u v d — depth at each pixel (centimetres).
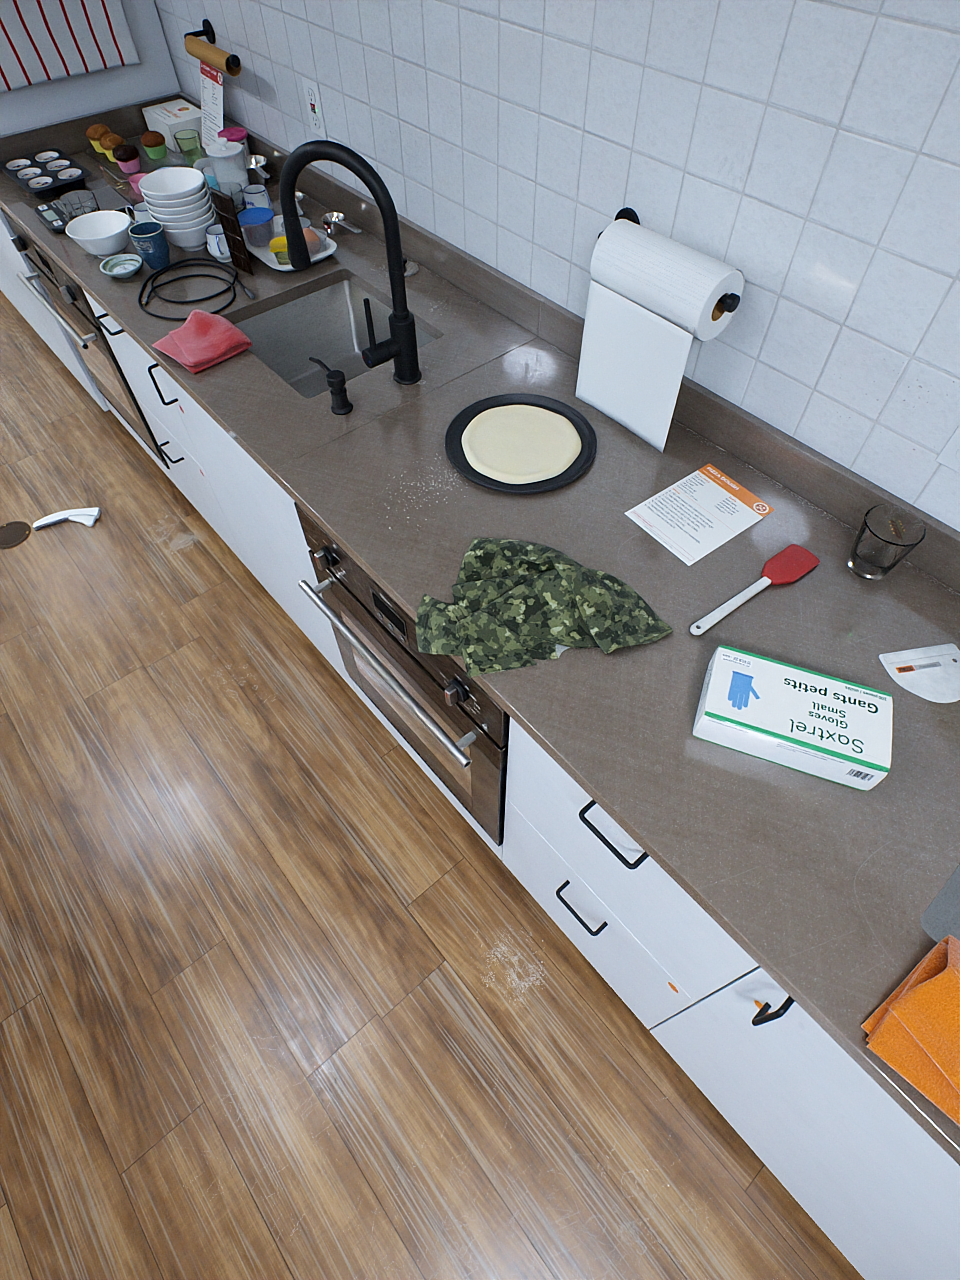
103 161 203.2
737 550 110.0
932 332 90.0
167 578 226.2
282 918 163.1
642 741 90.1
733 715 85.4
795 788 86.1
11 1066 145.7
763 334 108.6
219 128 196.9
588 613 99.7
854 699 86.7
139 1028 149.8
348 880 168.3
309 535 132.8
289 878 168.6
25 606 219.4
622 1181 134.0
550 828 117.5
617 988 141.3
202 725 193.8
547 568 107.0
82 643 210.8
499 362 141.3
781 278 101.6
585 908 127.6
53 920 163.1
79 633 213.0
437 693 122.7
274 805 179.7
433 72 132.1
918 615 102.1
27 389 288.2
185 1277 126.2
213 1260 127.5
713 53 92.2
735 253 105.0
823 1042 80.4
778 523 113.6
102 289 159.3
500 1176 134.6
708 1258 127.4
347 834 175.1
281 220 176.3
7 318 321.3
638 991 130.2
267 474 135.5
